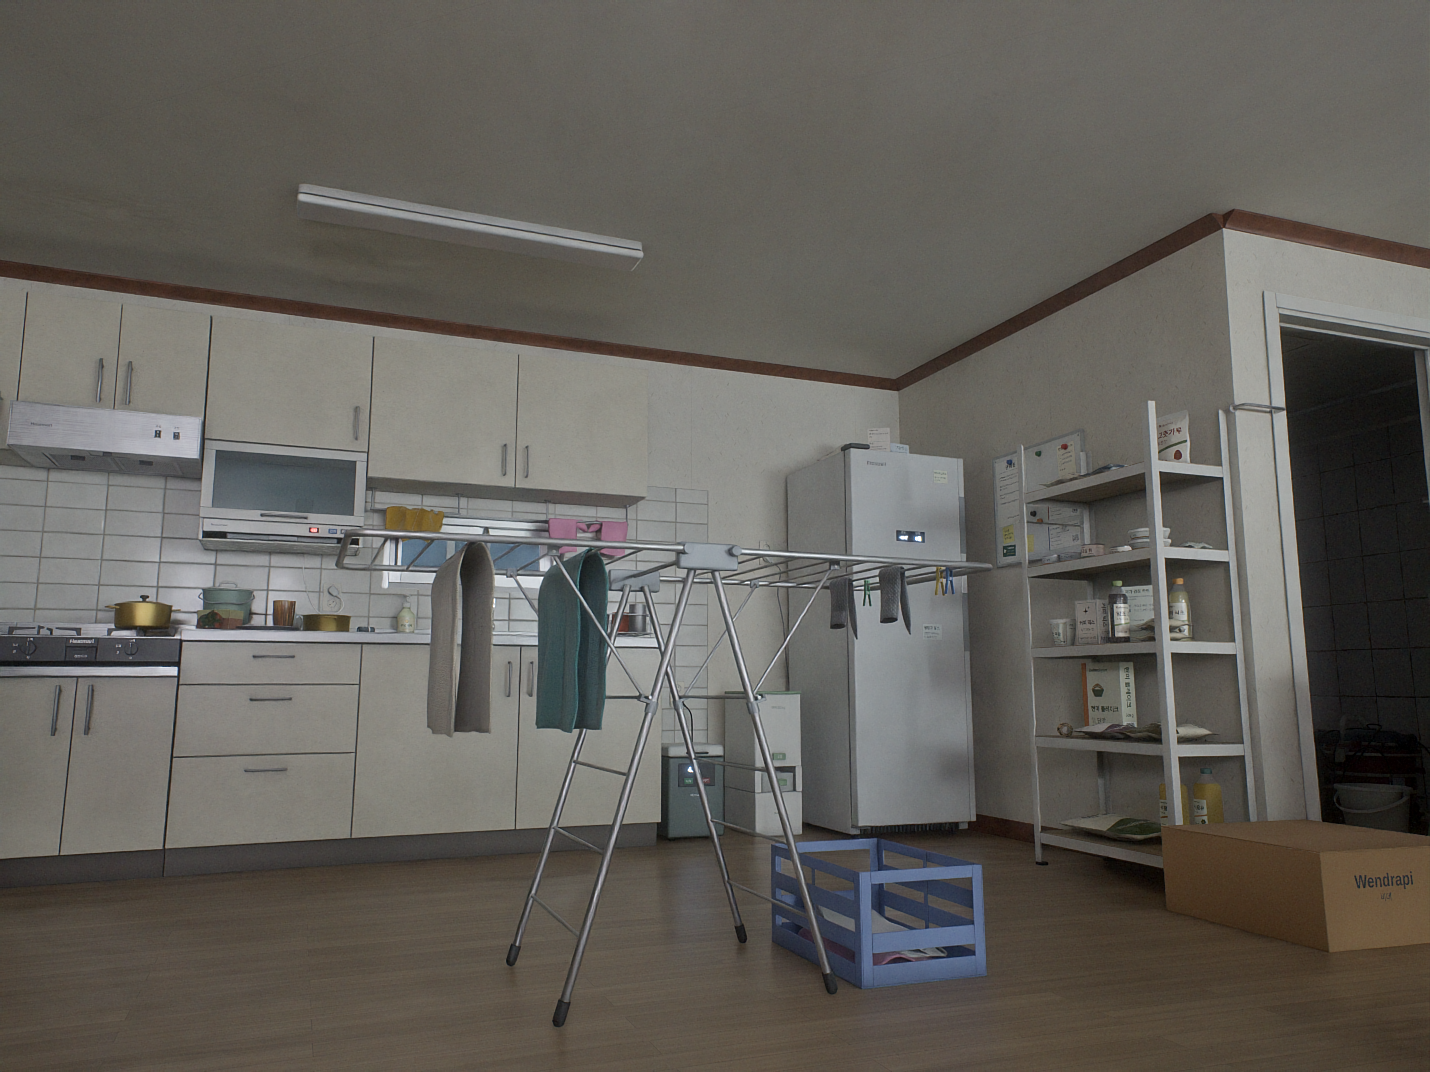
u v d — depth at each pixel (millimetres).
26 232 3860
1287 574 3550
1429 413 4079
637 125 3096
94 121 3112
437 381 4391
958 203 3586
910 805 4510
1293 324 3836
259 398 4123
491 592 2070
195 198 3577
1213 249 3712
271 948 2610
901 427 5579
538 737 4115
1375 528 5752
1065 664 4290
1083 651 3702
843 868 2332
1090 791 4122
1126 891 3366
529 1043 1894
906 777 4521
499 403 4476
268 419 4124
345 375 4256
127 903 3193
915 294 4395
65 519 4106
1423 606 5494
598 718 2219
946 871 2346
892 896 2719
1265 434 3619
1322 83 2914
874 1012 2077
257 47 2747
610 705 4240
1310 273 3810
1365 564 5793
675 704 2645
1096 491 3964
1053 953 2557
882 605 2548
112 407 3931
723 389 5240
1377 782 5070
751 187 3469
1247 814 3454
